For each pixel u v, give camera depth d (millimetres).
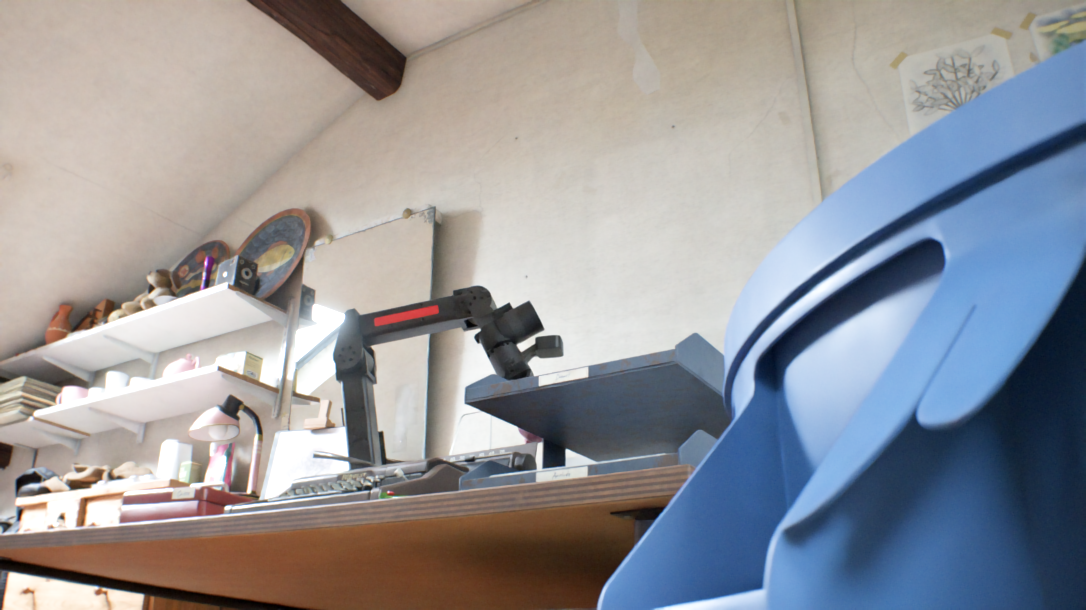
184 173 2948
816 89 2003
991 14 1821
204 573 1502
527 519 896
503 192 2433
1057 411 226
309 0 2515
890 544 213
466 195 2509
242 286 2610
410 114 2779
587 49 2451
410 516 936
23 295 3094
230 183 3054
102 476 2469
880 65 1932
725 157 2076
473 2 2652
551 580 1392
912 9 1933
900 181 275
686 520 339
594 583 1419
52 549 1325
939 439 228
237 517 1085
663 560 331
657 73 2280
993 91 248
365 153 2835
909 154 274
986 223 245
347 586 1585
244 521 1076
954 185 253
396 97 2851
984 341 208
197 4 2488
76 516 2293
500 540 1027
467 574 1347
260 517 1062
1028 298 210
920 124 1830
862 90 1936
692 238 2049
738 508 347
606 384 910
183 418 2888
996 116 246
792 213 1929
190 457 2730
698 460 848
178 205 3045
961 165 254
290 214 2906
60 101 2560
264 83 2787
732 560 338
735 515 346
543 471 892
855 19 2008
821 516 211
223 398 2691
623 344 2052
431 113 2723
